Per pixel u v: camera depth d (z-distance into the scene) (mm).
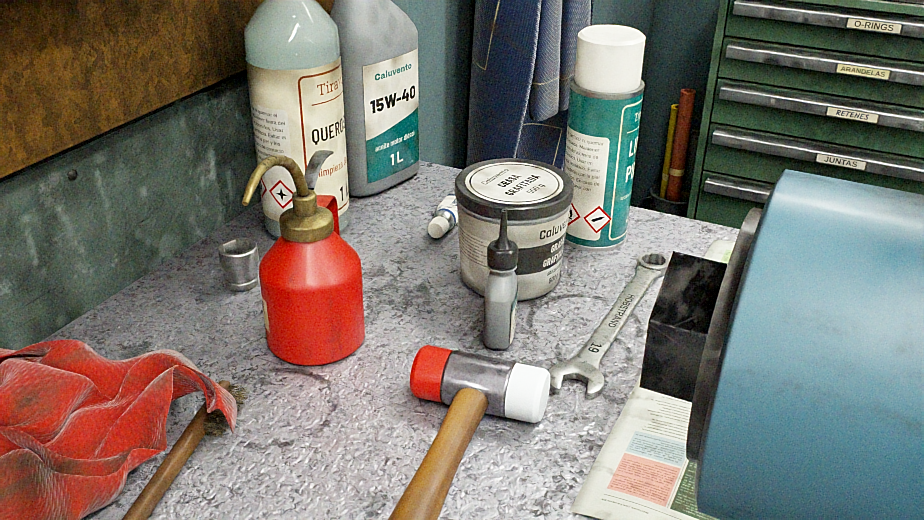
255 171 544
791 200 179
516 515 558
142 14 705
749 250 174
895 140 1742
